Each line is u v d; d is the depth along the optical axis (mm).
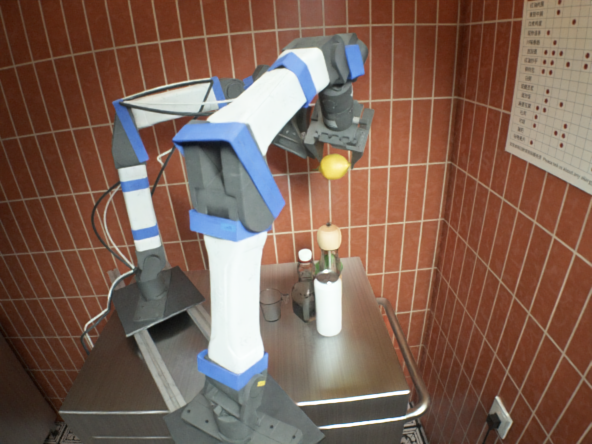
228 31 908
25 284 1229
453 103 1033
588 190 563
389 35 937
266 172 381
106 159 1041
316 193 1139
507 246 839
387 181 1136
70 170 1047
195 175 394
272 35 920
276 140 736
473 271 1024
